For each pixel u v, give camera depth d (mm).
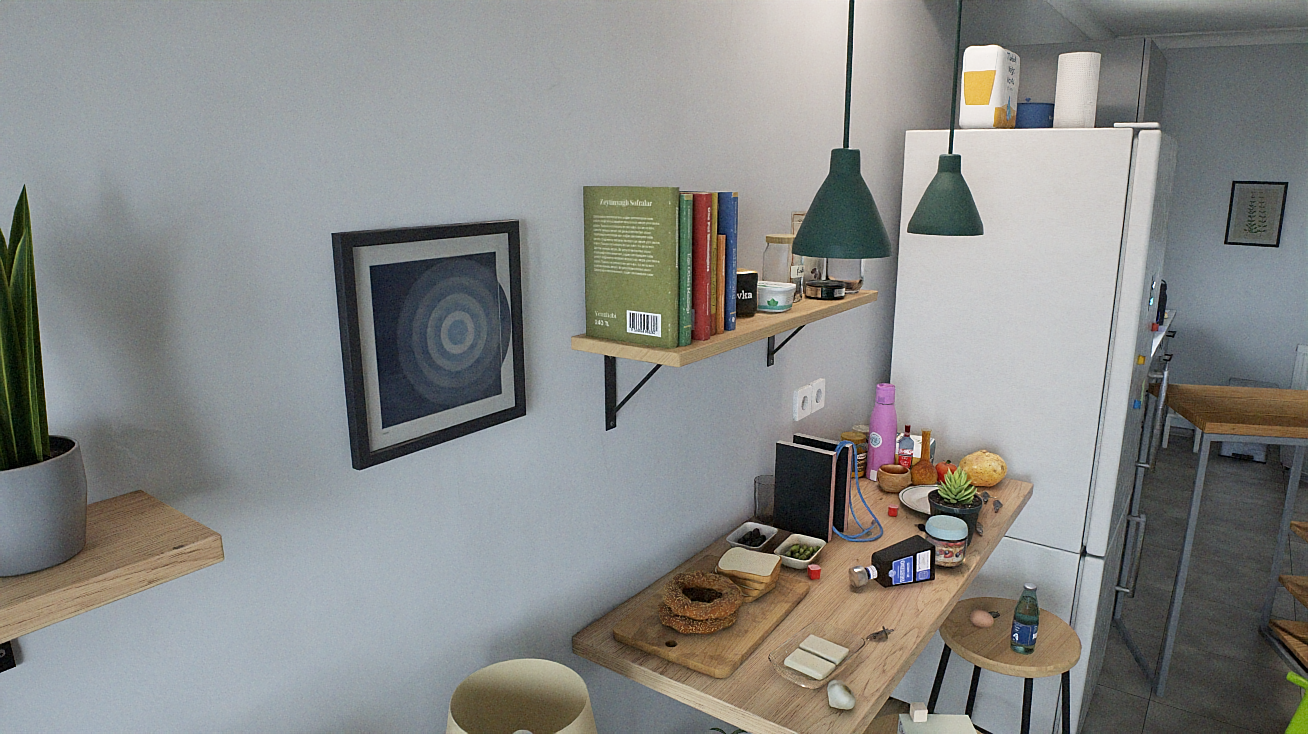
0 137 701
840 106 2083
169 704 895
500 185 1194
